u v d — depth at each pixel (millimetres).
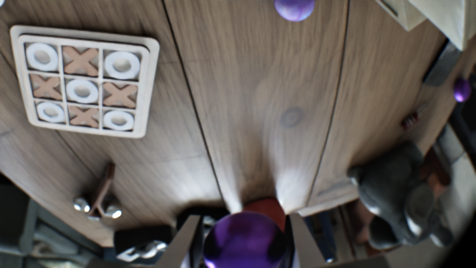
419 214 362
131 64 287
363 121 398
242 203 532
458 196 1608
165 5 258
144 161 407
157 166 417
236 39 286
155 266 96
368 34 291
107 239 645
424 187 390
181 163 416
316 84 335
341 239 2117
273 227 125
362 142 440
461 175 1349
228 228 126
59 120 332
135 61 285
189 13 264
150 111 340
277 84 329
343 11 271
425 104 400
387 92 361
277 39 289
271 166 447
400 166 438
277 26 279
